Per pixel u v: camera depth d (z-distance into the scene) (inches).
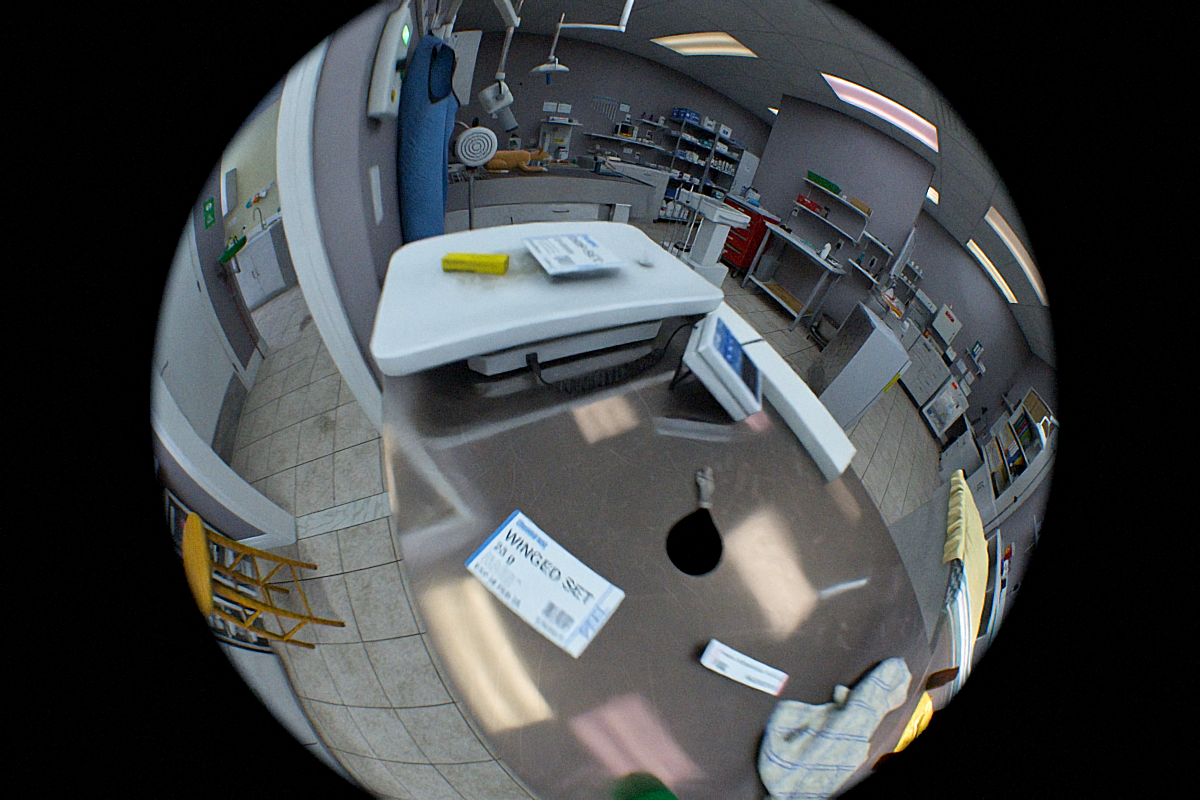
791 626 7.74
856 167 56.51
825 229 85.72
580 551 9.11
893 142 32.08
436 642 5.91
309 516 30.12
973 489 38.39
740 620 8.00
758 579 9.14
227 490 11.21
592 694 5.87
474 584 7.60
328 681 12.10
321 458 37.62
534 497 10.04
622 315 12.89
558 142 104.31
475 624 6.73
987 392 52.48
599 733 4.82
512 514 9.08
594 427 12.47
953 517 13.76
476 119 26.29
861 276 79.30
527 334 11.07
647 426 13.03
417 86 11.01
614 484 10.98
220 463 10.84
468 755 13.95
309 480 34.00
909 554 19.97
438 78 12.35
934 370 86.09
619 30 26.51
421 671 22.51
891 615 7.19
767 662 6.75
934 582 10.48
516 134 86.08
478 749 15.51
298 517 28.82
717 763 3.57
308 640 15.42
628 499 10.68
